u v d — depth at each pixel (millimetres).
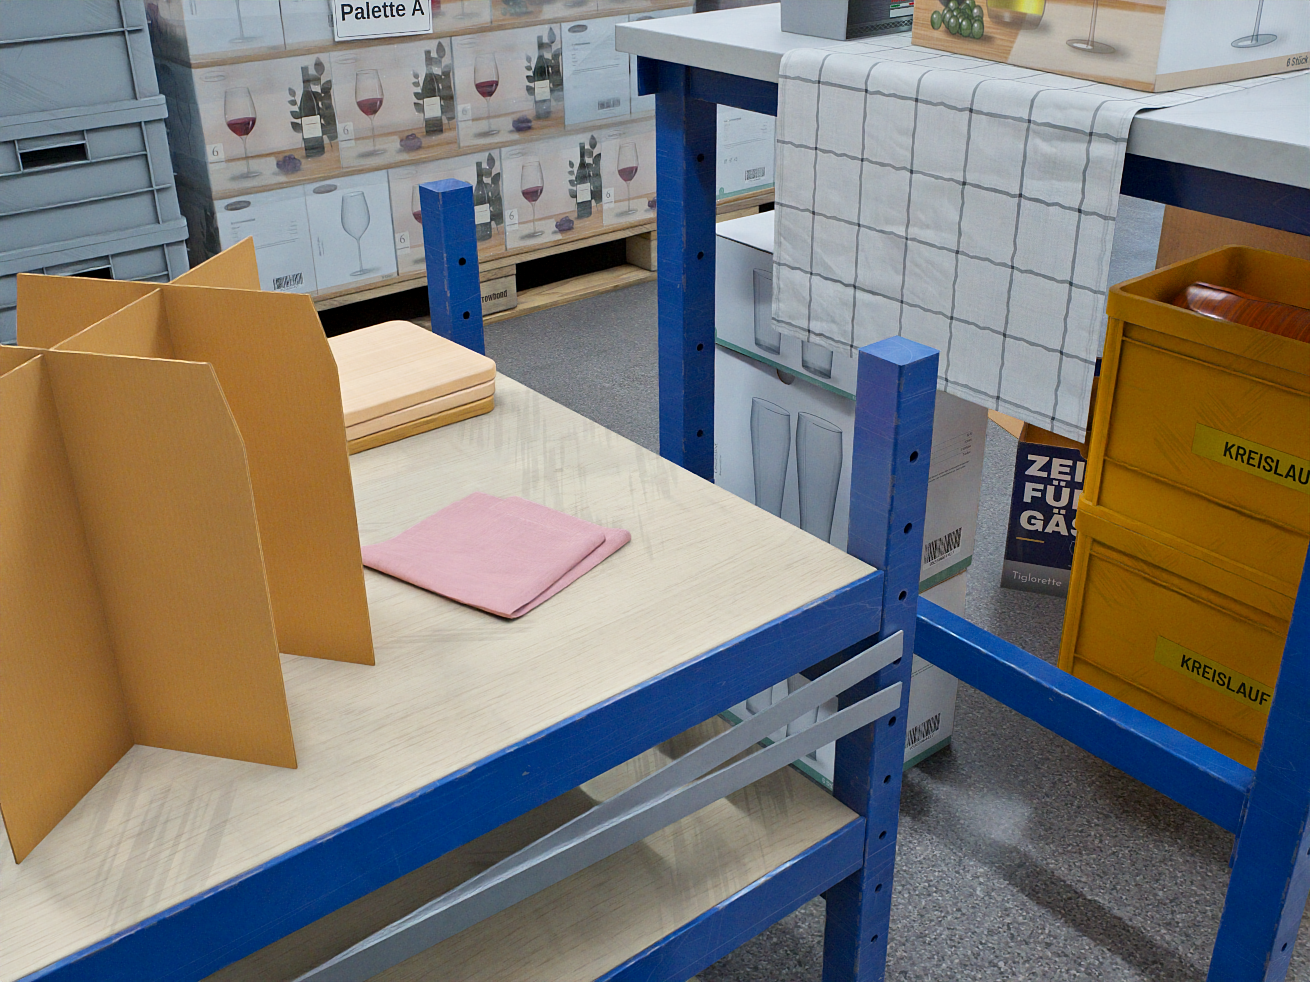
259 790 677
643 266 3284
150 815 661
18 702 620
